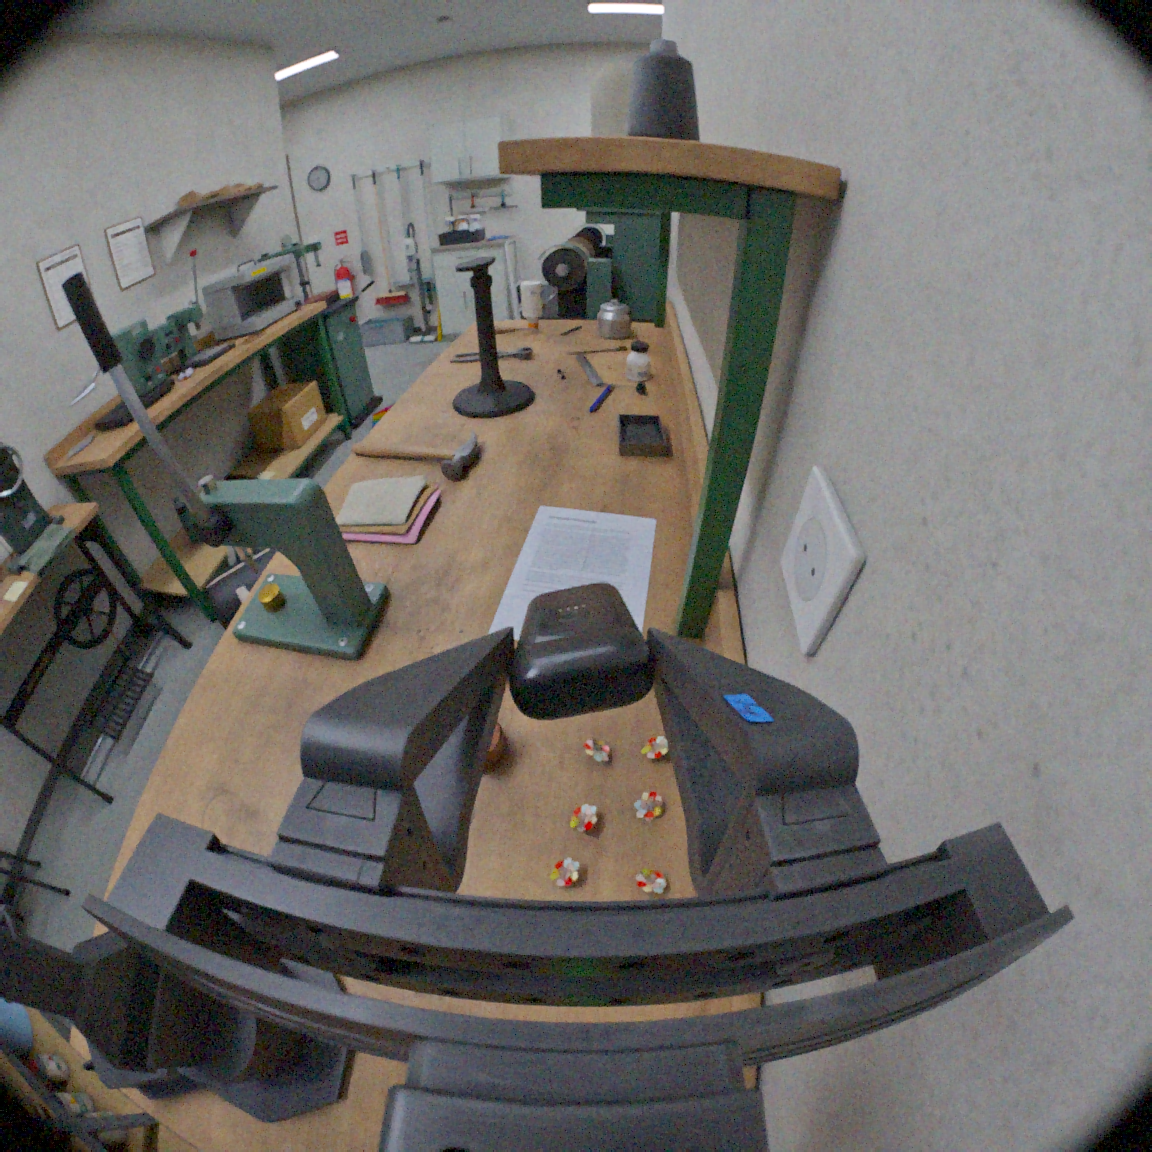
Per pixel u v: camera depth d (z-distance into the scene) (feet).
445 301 11.829
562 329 4.295
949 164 0.333
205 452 6.536
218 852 0.183
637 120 0.828
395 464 2.593
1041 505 0.313
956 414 0.446
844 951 0.200
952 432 0.458
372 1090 0.673
